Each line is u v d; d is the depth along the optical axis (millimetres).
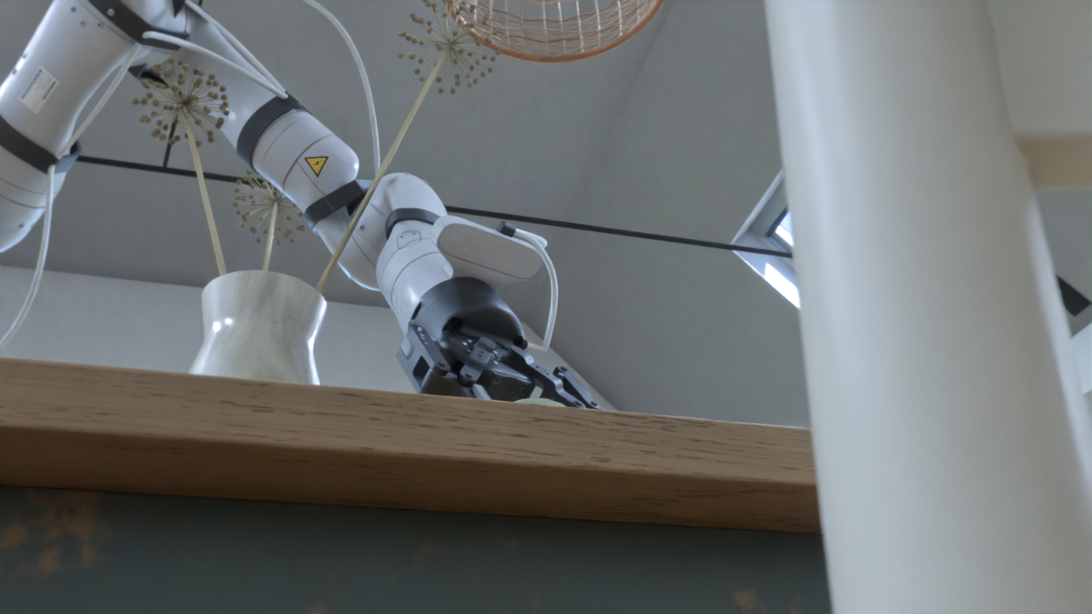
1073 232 4060
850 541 133
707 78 4863
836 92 153
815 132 155
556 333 6832
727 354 5808
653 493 545
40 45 890
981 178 142
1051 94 157
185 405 474
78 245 6055
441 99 5207
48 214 911
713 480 534
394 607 513
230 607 491
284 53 4900
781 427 563
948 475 126
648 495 547
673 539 578
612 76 5134
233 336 734
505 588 535
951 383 130
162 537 501
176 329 6272
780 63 169
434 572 529
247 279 759
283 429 481
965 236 137
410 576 524
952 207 139
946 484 125
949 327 132
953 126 145
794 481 545
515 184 5793
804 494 557
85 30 877
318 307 789
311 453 483
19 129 900
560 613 535
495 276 761
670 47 4912
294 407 489
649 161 5410
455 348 684
